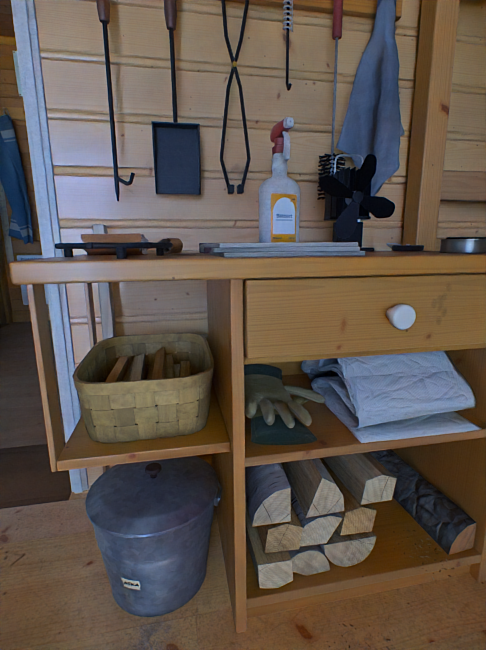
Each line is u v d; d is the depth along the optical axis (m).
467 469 0.690
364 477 0.621
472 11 0.883
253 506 0.588
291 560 0.591
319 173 0.844
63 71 0.750
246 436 0.602
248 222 0.885
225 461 0.622
